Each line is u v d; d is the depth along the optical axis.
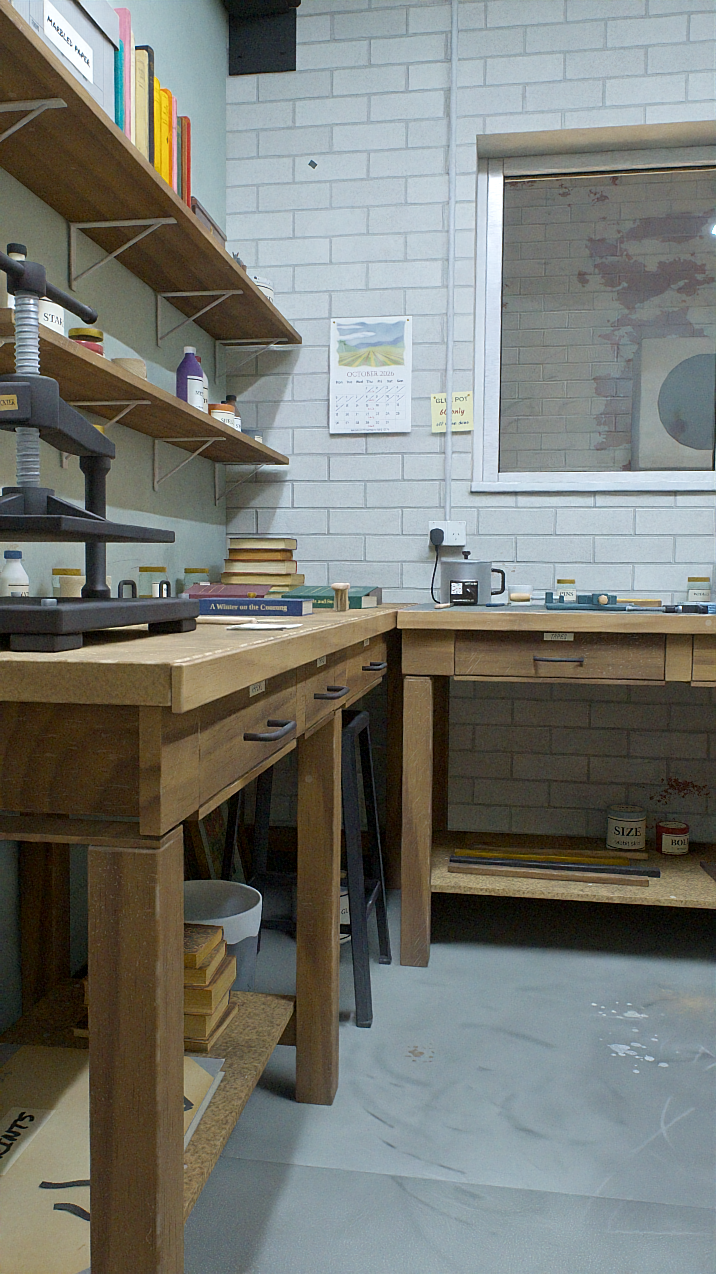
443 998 2.231
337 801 1.767
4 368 1.682
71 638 0.964
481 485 2.995
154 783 0.867
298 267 3.068
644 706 2.974
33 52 1.361
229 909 2.119
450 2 2.949
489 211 3.125
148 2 2.423
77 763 0.970
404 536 3.062
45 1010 1.731
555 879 2.510
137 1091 0.886
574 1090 1.834
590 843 2.867
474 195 2.970
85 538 1.174
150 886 0.873
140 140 1.769
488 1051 1.983
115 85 1.687
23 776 0.980
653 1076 1.889
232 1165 1.590
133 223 2.003
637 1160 1.614
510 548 3.012
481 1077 1.879
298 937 1.761
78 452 1.279
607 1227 1.446
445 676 2.984
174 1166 0.927
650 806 2.988
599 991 2.278
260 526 3.134
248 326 2.835
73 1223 1.128
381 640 2.296
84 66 1.551
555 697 3.015
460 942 2.577
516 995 2.251
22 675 0.870
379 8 2.983
